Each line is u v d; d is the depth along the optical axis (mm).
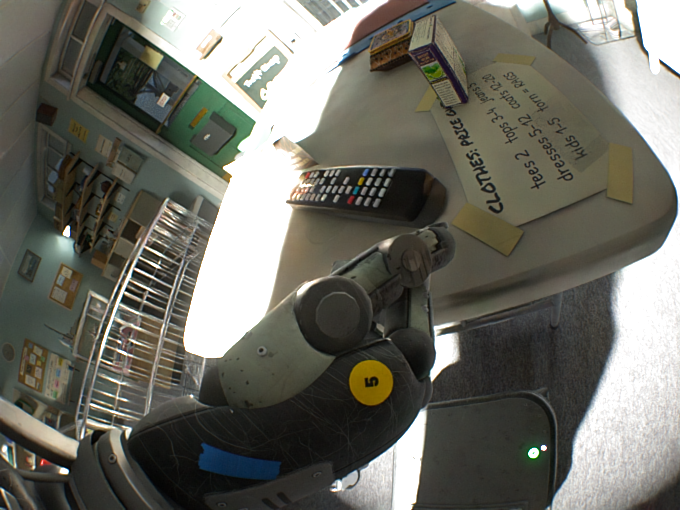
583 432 442
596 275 129
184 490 50
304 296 79
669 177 81
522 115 183
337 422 66
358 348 80
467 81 244
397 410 75
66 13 718
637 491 189
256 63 1500
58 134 1726
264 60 1482
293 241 312
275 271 309
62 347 2770
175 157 2296
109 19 1038
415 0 464
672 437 192
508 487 364
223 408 65
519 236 153
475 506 377
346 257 247
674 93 384
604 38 714
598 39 756
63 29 834
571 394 525
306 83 562
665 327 369
